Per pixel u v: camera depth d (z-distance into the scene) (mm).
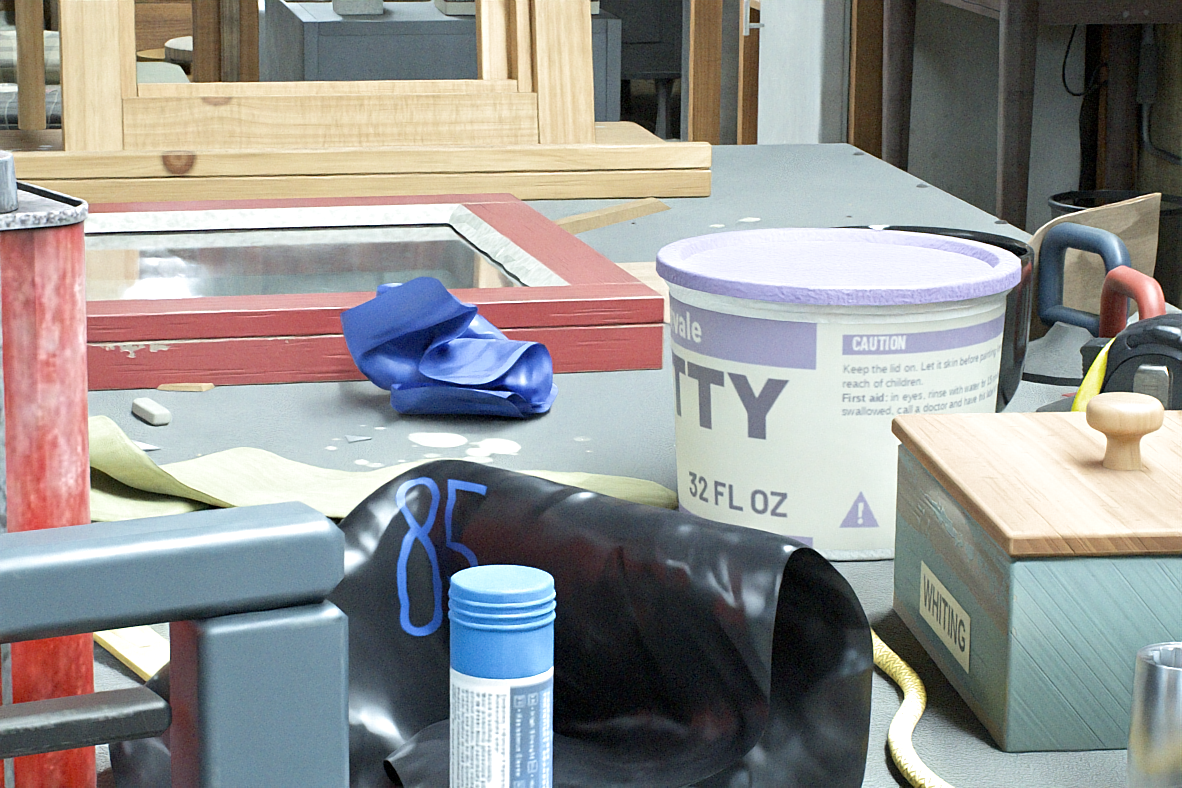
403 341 1425
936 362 1177
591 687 928
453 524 932
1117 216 1549
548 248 1647
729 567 877
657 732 912
